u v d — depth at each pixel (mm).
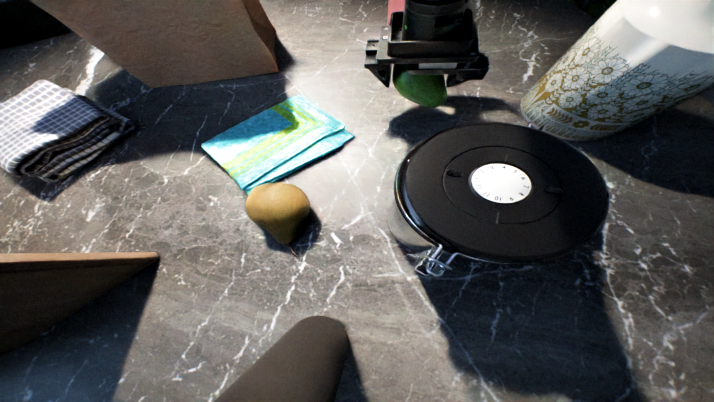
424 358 259
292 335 214
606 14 239
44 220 359
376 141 369
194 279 310
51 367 283
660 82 229
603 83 255
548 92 312
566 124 320
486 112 374
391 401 247
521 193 138
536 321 264
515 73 400
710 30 192
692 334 250
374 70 293
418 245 226
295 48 463
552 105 314
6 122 351
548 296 273
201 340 282
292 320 283
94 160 396
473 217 135
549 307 268
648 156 327
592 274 278
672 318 256
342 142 368
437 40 228
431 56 244
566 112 306
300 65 445
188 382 267
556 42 419
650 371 241
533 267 285
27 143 331
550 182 140
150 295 306
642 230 292
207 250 323
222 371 268
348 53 447
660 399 232
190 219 342
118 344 287
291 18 500
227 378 266
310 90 419
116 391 269
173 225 341
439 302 279
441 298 280
